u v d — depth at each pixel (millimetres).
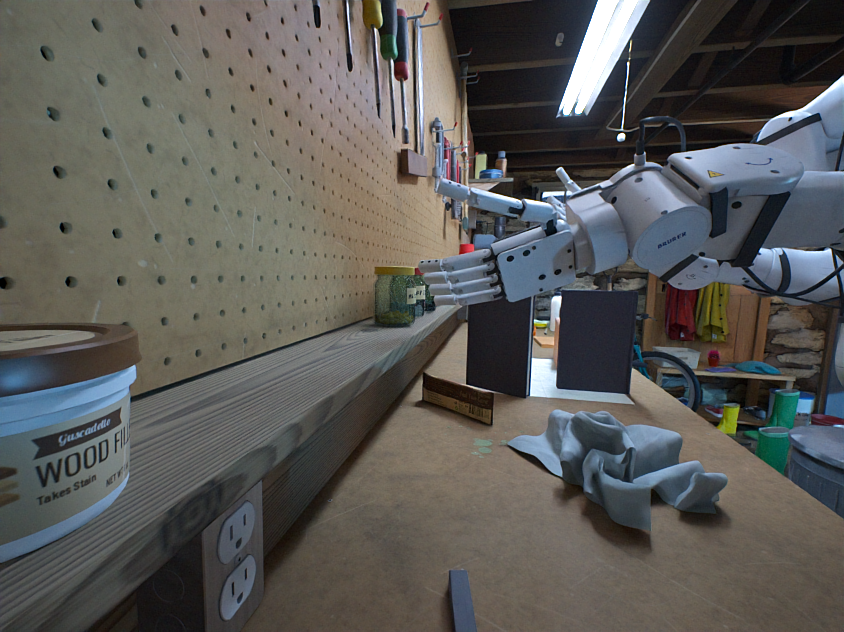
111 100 213
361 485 505
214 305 290
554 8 1658
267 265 352
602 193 451
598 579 363
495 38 1710
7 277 174
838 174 407
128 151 223
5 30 168
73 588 104
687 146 3080
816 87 2216
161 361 248
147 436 186
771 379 2948
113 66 213
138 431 192
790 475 1565
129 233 224
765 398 3372
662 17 1596
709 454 622
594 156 3200
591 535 422
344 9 425
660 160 3131
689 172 399
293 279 398
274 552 388
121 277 224
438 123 1042
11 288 175
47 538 114
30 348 108
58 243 190
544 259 438
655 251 421
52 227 188
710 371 3010
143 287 234
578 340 916
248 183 323
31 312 181
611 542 413
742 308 3268
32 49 177
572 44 1661
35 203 181
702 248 444
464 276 461
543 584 355
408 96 823
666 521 451
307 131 415
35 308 182
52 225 188
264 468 184
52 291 189
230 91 300
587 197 451
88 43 201
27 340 126
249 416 212
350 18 516
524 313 844
